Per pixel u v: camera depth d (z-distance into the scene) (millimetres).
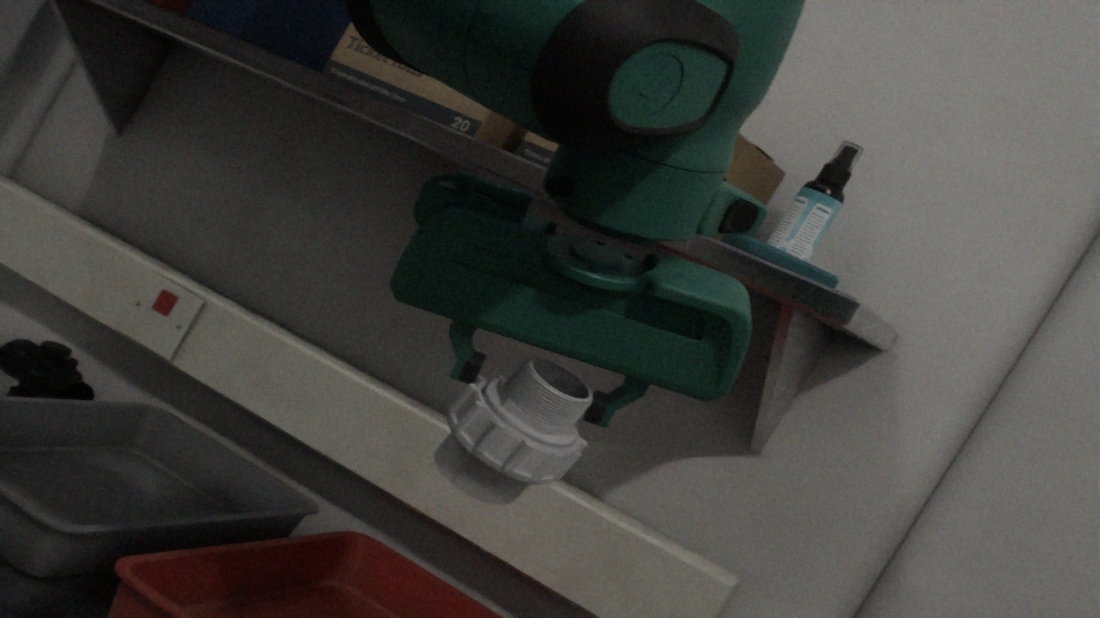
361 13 557
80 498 1079
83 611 883
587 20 473
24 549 895
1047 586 981
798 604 1052
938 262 1055
